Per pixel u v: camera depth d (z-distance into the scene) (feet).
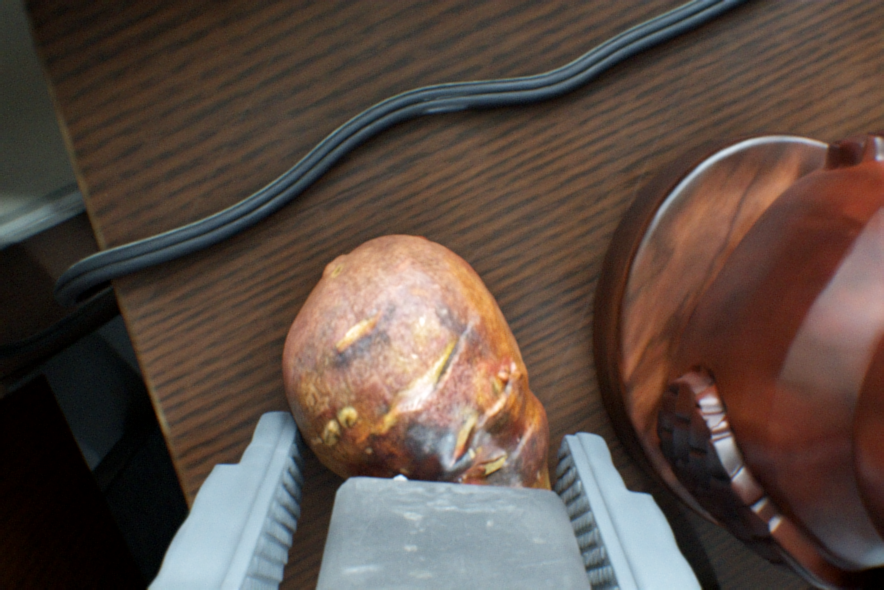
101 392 3.591
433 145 0.939
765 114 0.979
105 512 1.724
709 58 0.968
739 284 0.778
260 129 0.919
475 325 0.811
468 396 0.802
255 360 0.930
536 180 0.953
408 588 0.356
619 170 0.963
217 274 0.921
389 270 0.808
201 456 0.928
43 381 1.705
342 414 0.794
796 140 0.895
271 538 0.721
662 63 0.963
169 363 0.920
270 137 0.920
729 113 0.974
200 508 0.684
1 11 1.268
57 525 1.482
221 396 0.927
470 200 0.947
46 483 1.513
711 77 0.970
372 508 0.418
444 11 0.934
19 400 1.553
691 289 0.889
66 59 0.893
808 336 0.664
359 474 0.830
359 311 0.798
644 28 0.938
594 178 0.960
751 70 0.974
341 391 0.791
